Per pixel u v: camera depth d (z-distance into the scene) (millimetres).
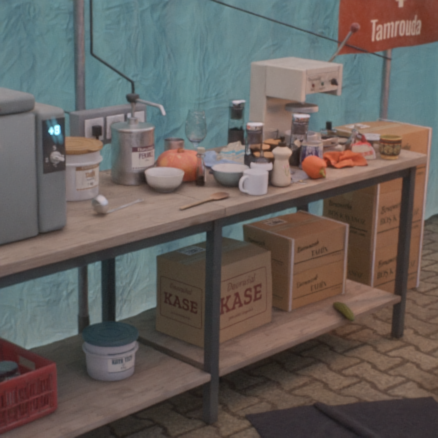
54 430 3220
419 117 5846
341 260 4374
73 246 3025
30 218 3054
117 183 3708
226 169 3776
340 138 4532
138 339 3949
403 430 3668
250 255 3946
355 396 3936
